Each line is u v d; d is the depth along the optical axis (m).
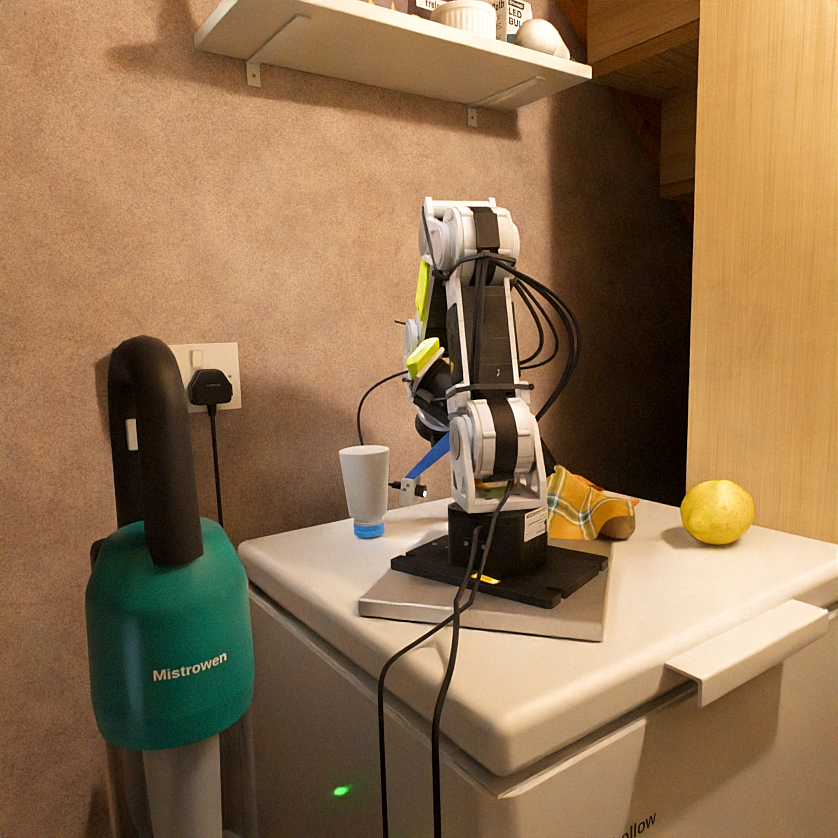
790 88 0.779
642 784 0.550
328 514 1.034
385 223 1.040
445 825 0.510
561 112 1.225
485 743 0.458
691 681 0.597
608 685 0.506
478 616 0.579
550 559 0.672
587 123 1.266
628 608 0.616
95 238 0.813
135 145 0.828
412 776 0.543
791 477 0.825
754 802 0.663
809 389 0.797
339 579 0.705
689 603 0.623
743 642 0.572
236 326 0.923
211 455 0.921
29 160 0.767
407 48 0.868
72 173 0.792
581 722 0.490
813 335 0.787
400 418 1.092
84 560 0.842
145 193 0.840
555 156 1.228
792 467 0.823
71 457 0.822
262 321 0.943
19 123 0.758
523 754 0.458
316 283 0.984
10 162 0.756
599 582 0.634
